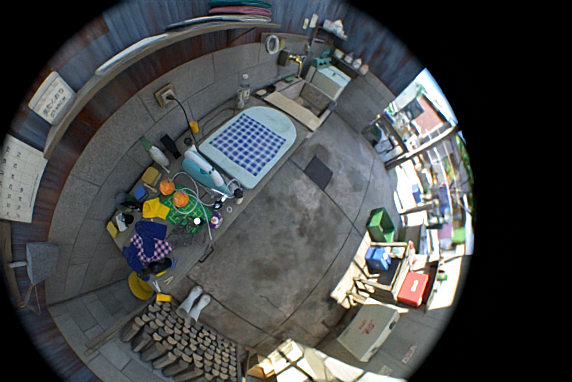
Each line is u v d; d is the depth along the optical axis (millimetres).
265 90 869
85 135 240
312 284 1348
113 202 583
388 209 1492
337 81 792
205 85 515
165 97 394
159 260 521
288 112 814
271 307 1312
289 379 647
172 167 673
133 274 1229
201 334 1029
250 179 634
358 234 1430
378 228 1216
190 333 958
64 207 288
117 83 206
